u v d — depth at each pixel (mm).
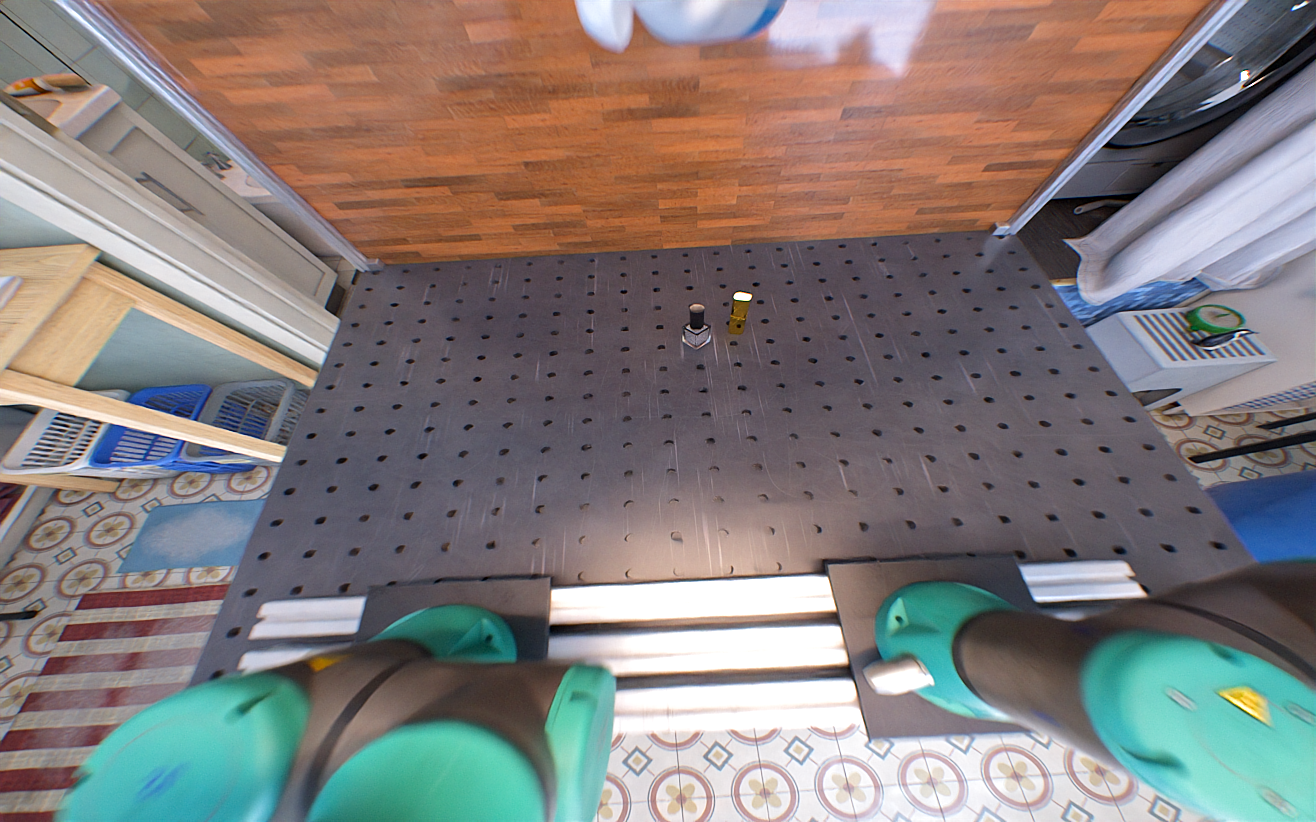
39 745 1042
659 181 557
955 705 315
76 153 708
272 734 176
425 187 549
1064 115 496
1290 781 156
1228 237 935
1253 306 1141
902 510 455
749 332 585
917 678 299
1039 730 224
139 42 388
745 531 450
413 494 484
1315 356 1043
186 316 950
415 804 132
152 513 1335
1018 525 443
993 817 919
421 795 136
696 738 1006
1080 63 443
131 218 782
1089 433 492
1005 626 256
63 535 1315
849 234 666
